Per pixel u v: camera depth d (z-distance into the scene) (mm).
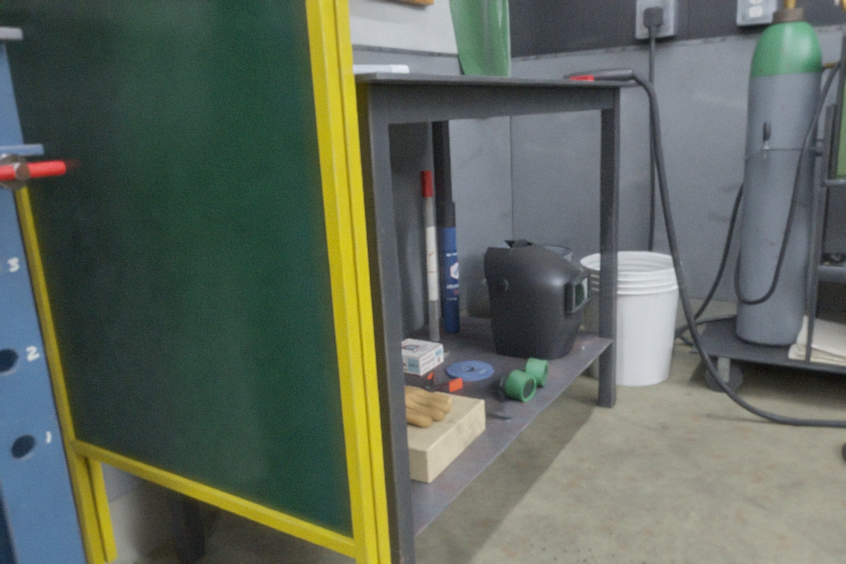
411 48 1996
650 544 1303
